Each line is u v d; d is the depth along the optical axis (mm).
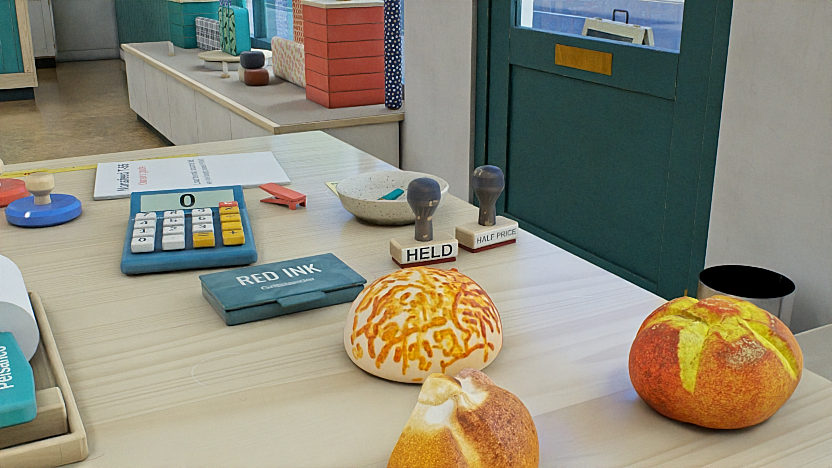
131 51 5551
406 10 3417
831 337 1587
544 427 508
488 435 419
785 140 1951
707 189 2207
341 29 3567
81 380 562
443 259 760
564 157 2744
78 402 535
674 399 492
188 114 4525
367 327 558
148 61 5141
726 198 2130
